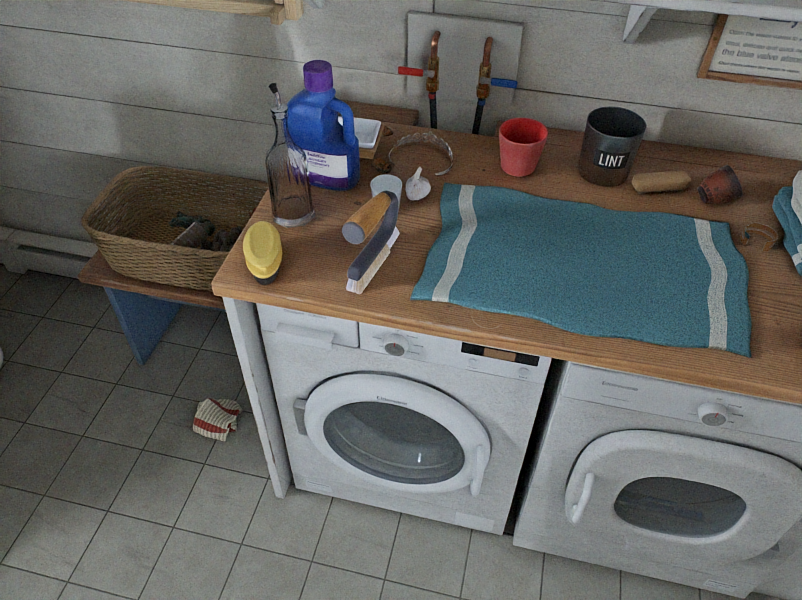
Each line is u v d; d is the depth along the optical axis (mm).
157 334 2315
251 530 1871
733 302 1237
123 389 2197
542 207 1425
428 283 1266
